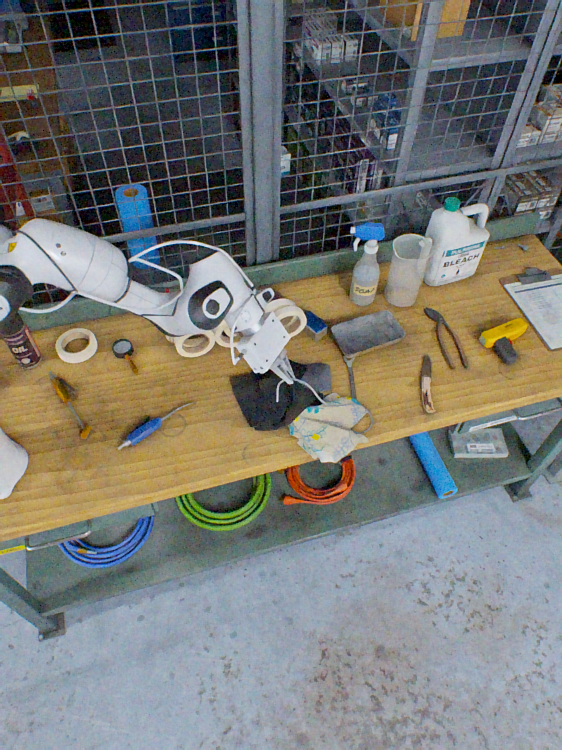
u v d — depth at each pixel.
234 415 1.467
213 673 1.874
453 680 1.868
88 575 1.880
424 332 1.660
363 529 2.198
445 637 1.952
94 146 3.955
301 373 1.534
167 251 1.892
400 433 1.454
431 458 2.096
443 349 1.604
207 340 1.576
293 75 2.732
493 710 1.814
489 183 1.854
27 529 1.279
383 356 1.600
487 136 1.831
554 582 2.075
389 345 1.626
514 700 1.833
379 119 1.811
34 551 1.929
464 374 1.561
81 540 1.956
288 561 2.115
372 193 1.699
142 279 1.803
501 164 1.805
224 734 1.765
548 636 1.957
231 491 2.080
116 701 1.819
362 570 2.096
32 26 3.056
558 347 1.621
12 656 1.899
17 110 2.473
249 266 1.777
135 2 5.681
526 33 1.567
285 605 2.014
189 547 1.944
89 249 0.950
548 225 2.119
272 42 1.258
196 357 1.590
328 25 2.267
